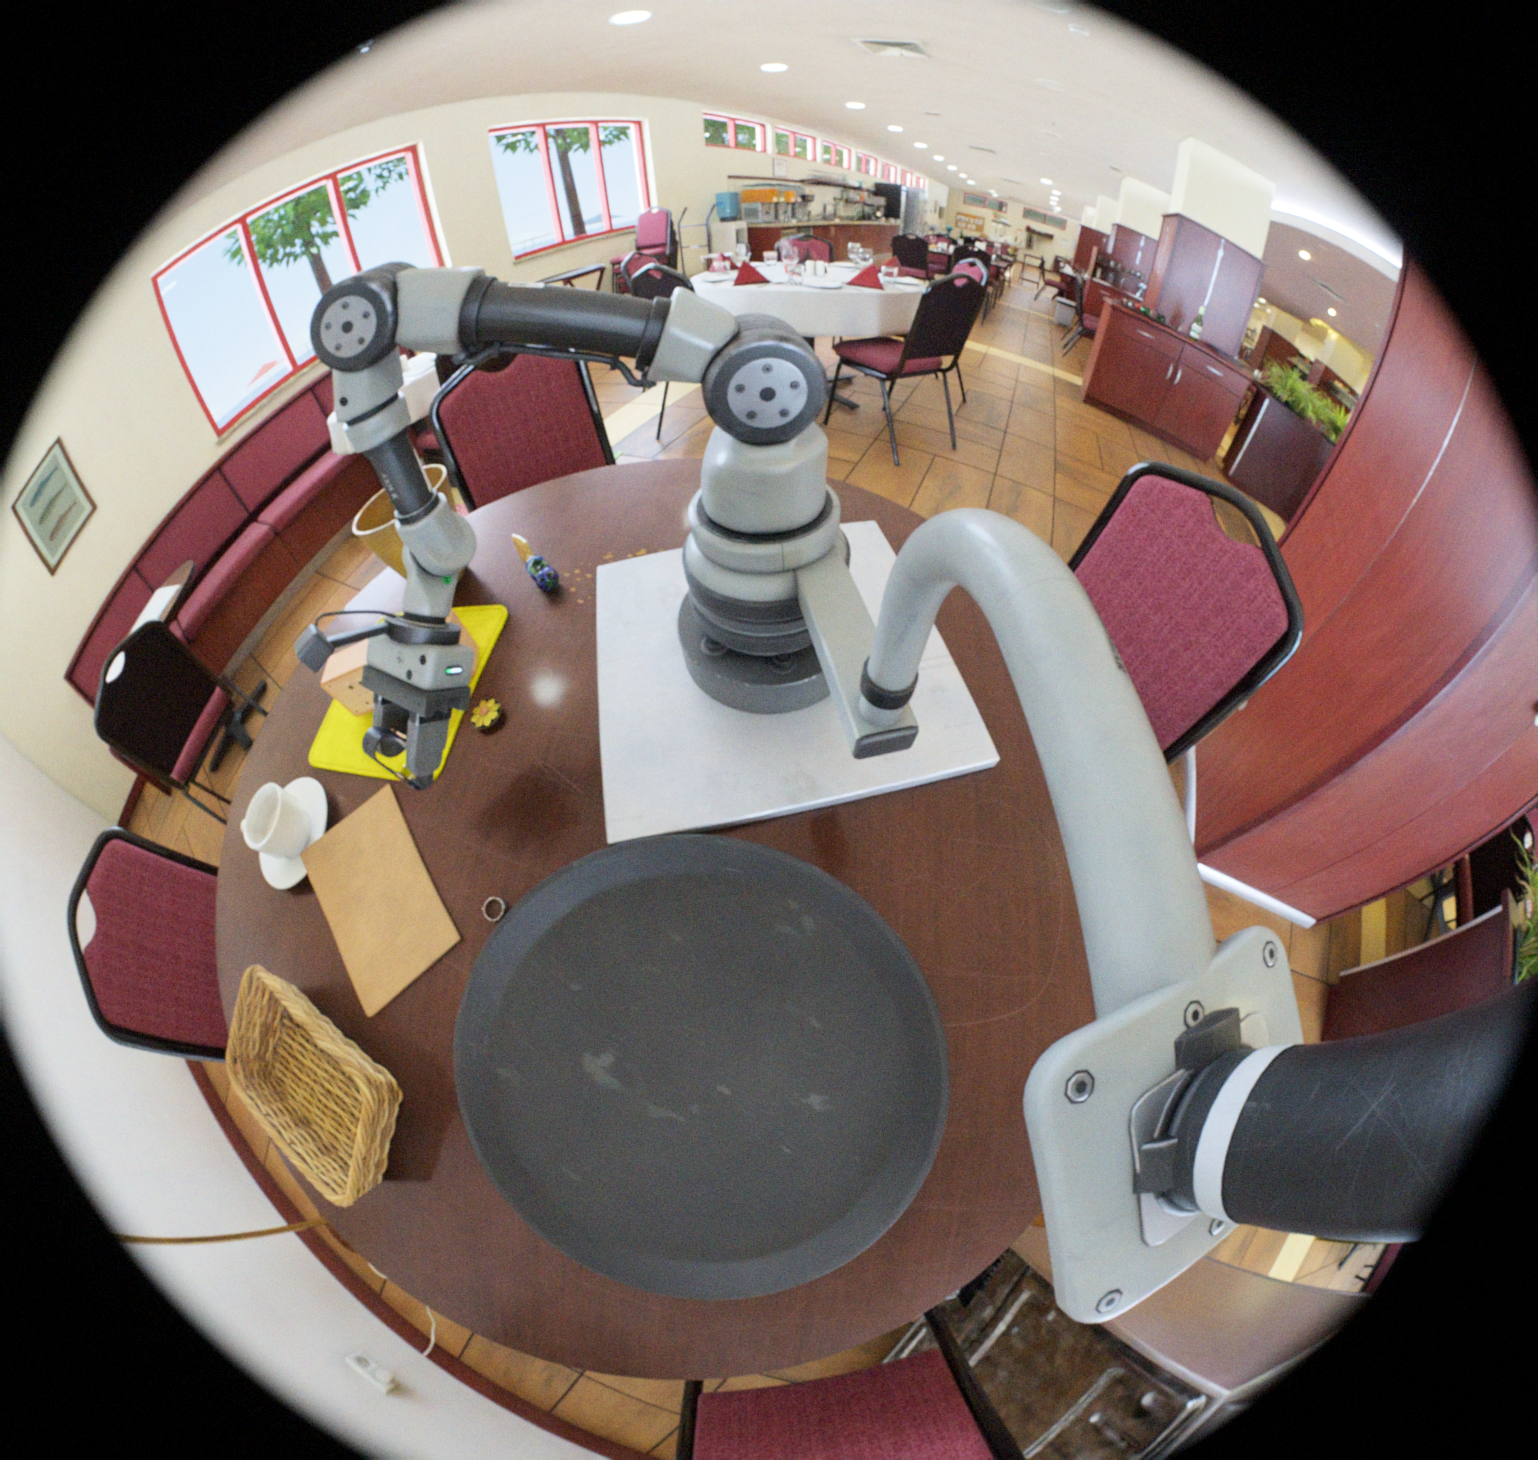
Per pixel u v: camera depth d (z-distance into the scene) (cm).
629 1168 28.9
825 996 35.8
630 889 40.2
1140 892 6.6
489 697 50.7
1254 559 43.0
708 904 39.5
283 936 36.6
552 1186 27.6
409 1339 37.2
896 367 166.7
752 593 35.8
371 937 37.2
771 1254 25.1
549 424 93.5
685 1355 19.2
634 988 36.3
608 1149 29.7
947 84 109.7
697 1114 31.4
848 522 62.7
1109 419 253.9
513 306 17.5
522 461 96.4
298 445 164.4
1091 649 8.7
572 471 104.3
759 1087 32.4
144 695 60.2
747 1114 31.4
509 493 100.0
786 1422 18.9
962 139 276.7
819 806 43.1
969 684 49.6
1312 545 70.2
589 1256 23.4
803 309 157.2
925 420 225.5
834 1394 23.6
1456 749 27.2
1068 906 38.2
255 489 151.1
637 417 233.9
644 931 38.5
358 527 47.2
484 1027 33.6
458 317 16.5
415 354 201.5
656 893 40.0
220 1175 39.9
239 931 36.1
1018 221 943.1
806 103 211.2
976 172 512.8
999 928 37.8
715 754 44.5
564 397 90.6
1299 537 76.2
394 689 32.6
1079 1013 33.6
